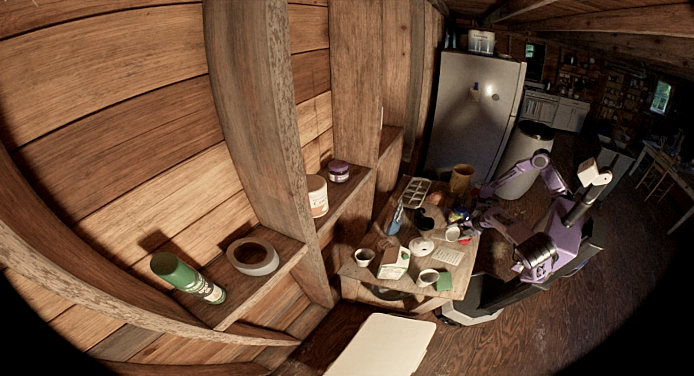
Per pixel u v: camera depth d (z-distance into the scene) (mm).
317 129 750
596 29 761
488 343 543
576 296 594
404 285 711
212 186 425
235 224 493
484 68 1693
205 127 394
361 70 690
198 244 389
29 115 109
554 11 1165
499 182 922
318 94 720
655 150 1147
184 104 345
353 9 606
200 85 366
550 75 3533
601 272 662
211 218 425
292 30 538
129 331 142
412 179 1411
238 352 455
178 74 320
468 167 1245
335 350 704
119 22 199
